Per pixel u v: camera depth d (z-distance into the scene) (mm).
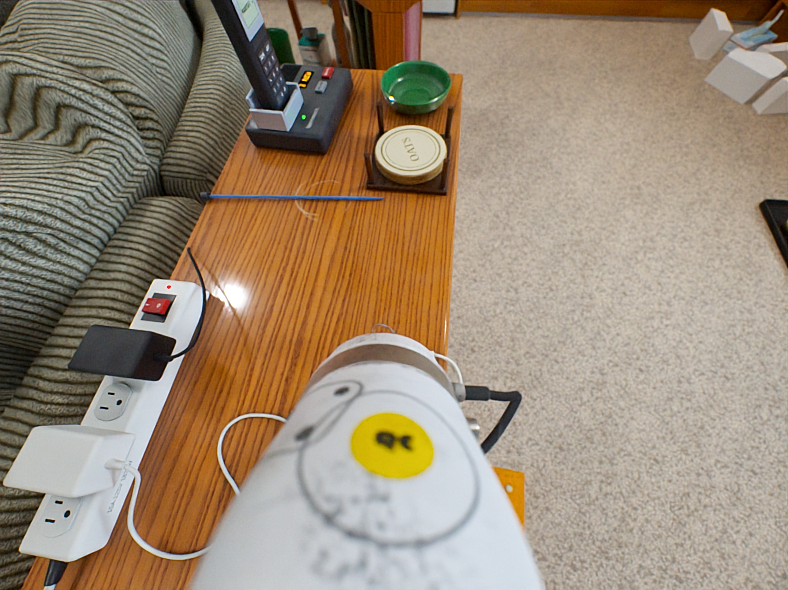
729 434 882
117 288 366
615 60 1639
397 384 91
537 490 841
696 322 1023
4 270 314
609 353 990
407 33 828
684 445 874
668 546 780
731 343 991
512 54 1690
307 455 61
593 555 778
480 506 56
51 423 307
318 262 333
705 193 1248
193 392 279
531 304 1069
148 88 464
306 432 69
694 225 1184
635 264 1122
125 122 409
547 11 1821
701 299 1057
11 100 373
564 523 808
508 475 847
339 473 56
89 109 375
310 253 338
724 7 1702
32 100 370
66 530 211
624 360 979
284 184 382
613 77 1579
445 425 78
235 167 397
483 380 967
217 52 567
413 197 367
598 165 1329
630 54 1658
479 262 1146
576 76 1591
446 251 334
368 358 109
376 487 53
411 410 78
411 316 304
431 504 52
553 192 1274
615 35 1737
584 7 1782
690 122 1423
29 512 287
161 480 251
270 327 303
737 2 1676
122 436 222
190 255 323
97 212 372
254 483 60
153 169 457
